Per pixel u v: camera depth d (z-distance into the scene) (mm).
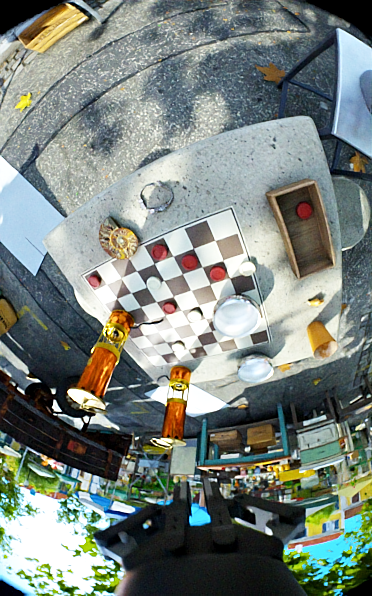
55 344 1979
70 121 710
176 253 447
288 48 311
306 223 362
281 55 367
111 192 368
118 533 62
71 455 1543
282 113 563
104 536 57
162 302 535
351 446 1689
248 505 86
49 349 2067
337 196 536
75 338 1854
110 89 601
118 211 394
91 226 418
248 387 2088
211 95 631
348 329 1460
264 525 70
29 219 1106
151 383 2194
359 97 164
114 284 513
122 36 324
